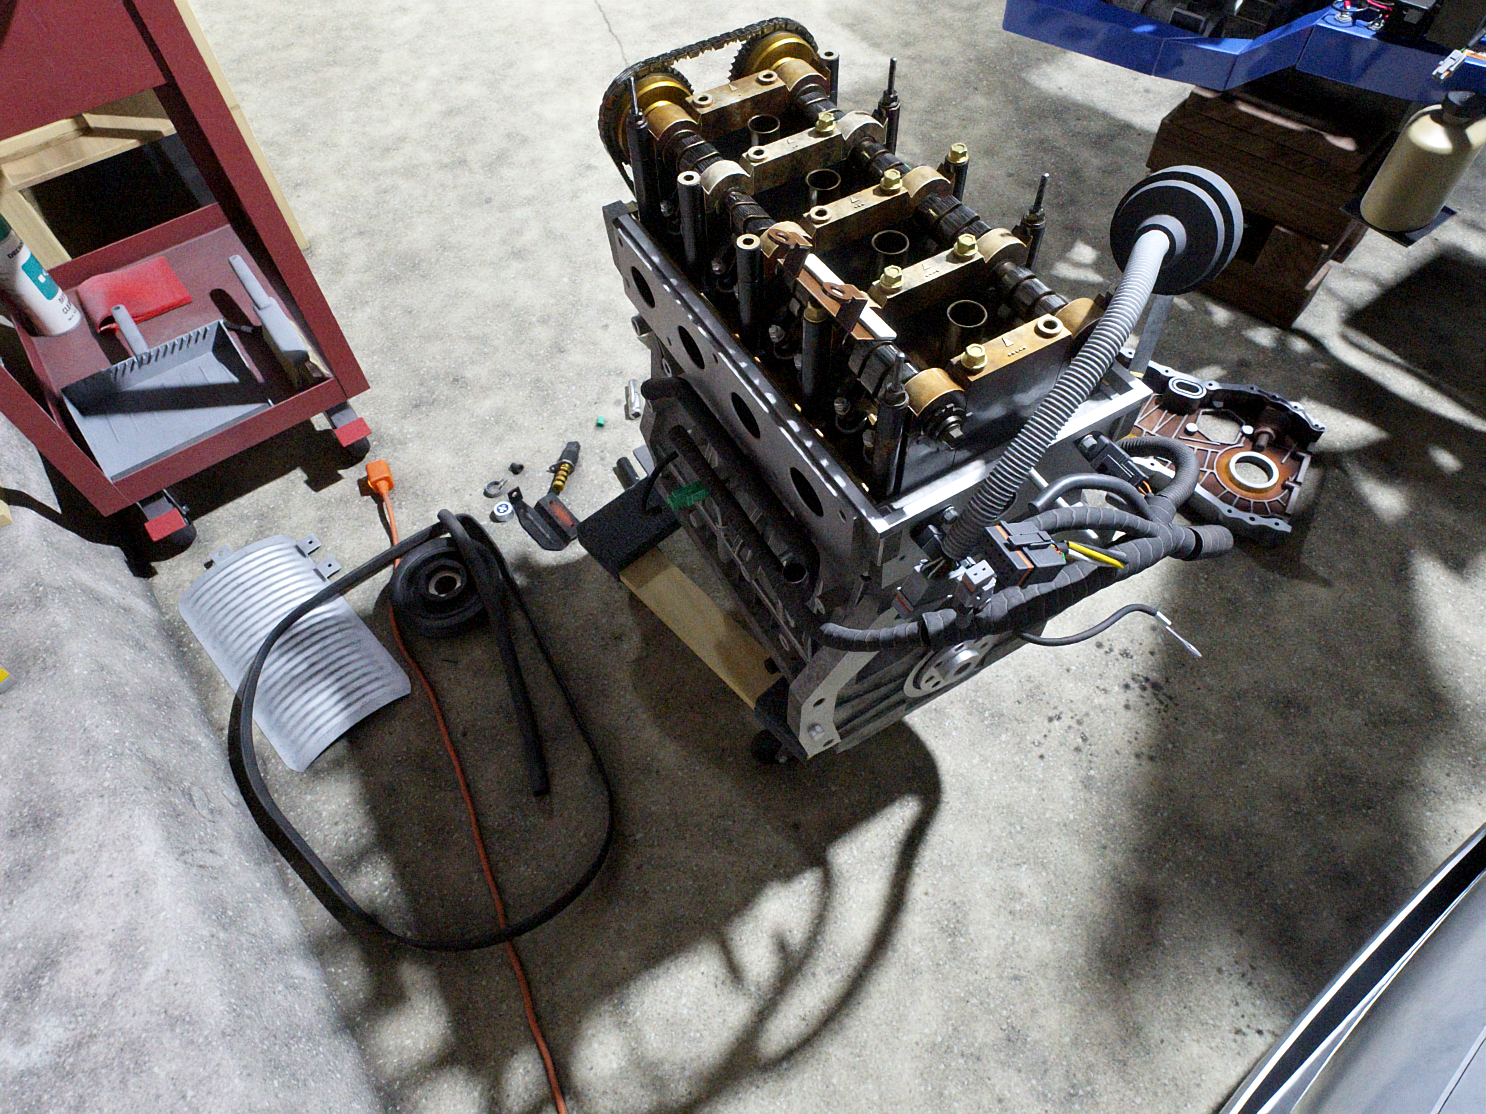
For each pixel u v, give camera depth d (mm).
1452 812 1188
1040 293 697
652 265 843
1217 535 691
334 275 1830
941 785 1227
